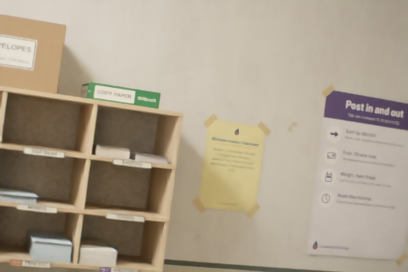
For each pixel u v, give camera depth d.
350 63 2.577
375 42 2.610
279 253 2.504
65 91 2.246
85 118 2.142
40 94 1.984
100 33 2.278
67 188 2.248
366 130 2.604
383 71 2.624
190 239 2.395
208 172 2.407
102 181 2.284
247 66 2.446
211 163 2.410
